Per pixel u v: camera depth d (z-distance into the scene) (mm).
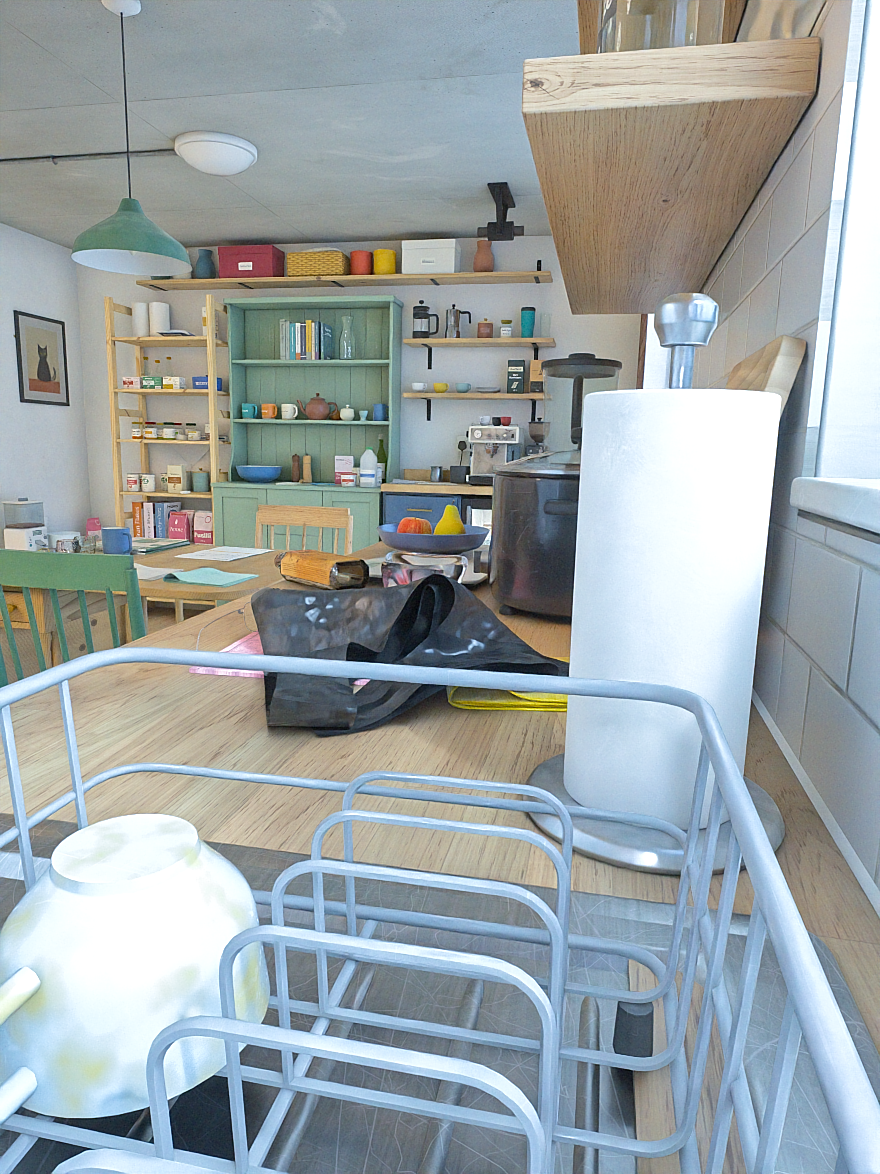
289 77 2535
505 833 225
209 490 5040
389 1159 232
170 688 656
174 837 250
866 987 306
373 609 727
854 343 532
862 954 327
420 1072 139
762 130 636
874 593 395
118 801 449
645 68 591
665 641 386
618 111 607
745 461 373
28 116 2890
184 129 2978
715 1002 190
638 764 401
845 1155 96
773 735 576
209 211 4032
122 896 224
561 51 2330
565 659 746
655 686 276
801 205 605
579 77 602
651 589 384
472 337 4523
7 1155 205
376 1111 249
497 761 519
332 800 457
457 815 442
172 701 624
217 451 4626
